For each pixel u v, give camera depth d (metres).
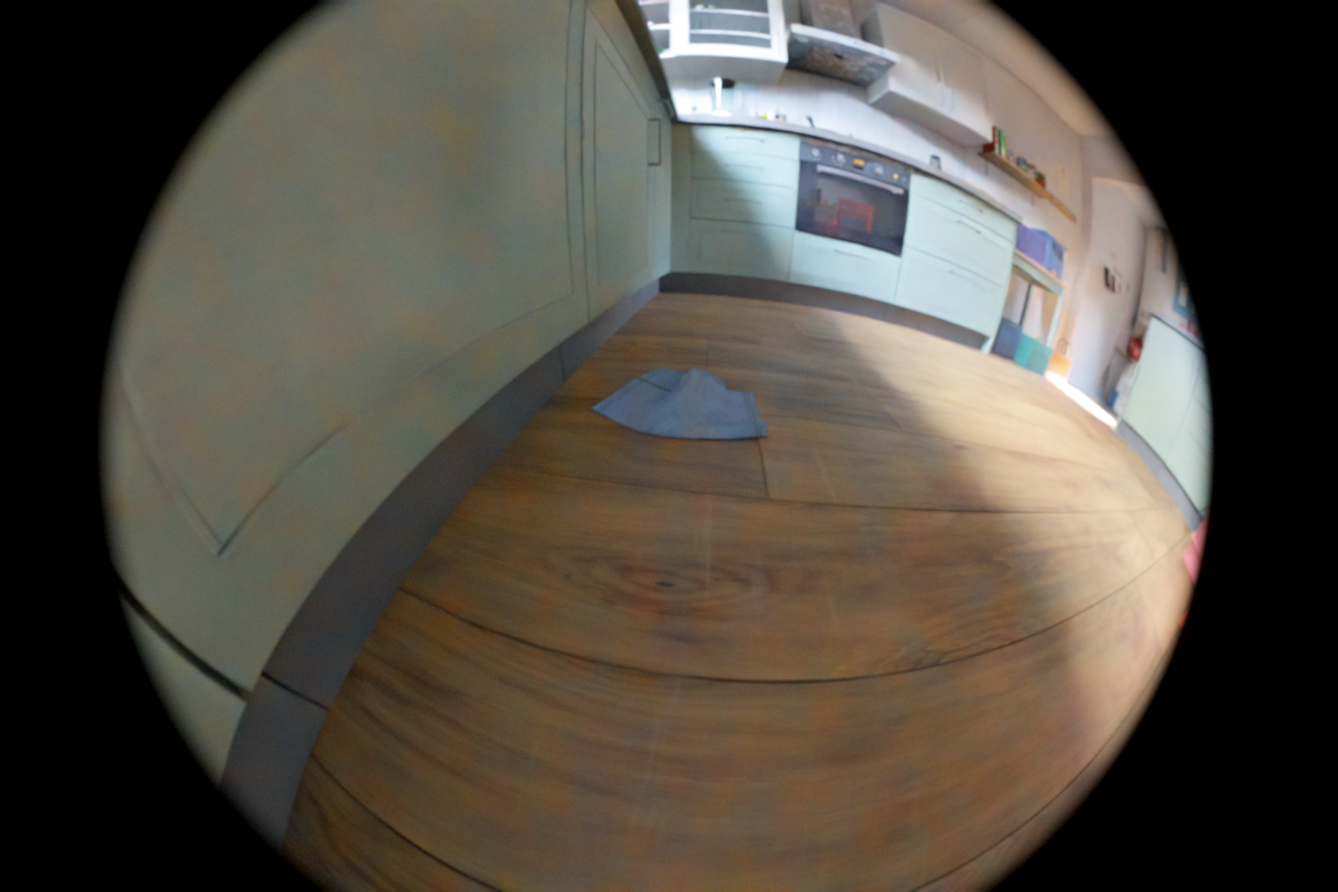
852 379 0.648
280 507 0.088
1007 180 0.809
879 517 0.312
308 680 0.104
